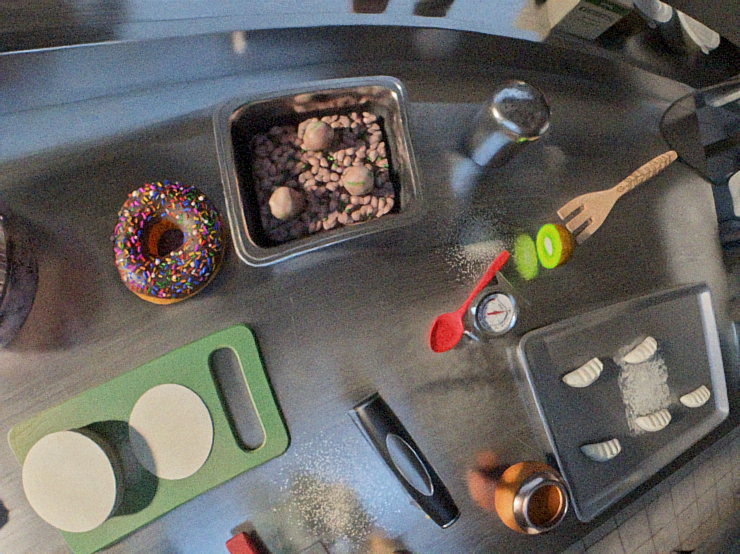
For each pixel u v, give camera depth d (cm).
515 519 40.2
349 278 28.9
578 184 44.9
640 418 60.0
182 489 19.2
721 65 56.0
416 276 33.7
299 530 28.9
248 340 22.4
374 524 34.9
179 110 11.5
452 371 38.9
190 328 18.6
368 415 24.1
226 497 23.1
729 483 251.5
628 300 52.9
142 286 12.8
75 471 10.6
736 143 94.9
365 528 34.2
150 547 17.2
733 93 47.2
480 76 31.1
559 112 39.8
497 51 29.0
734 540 208.6
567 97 39.9
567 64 35.7
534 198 41.1
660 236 57.6
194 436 19.7
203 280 17.1
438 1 21.9
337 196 23.5
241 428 23.8
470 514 43.3
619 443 56.8
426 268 34.3
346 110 21.1
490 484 44.7
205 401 20.2
